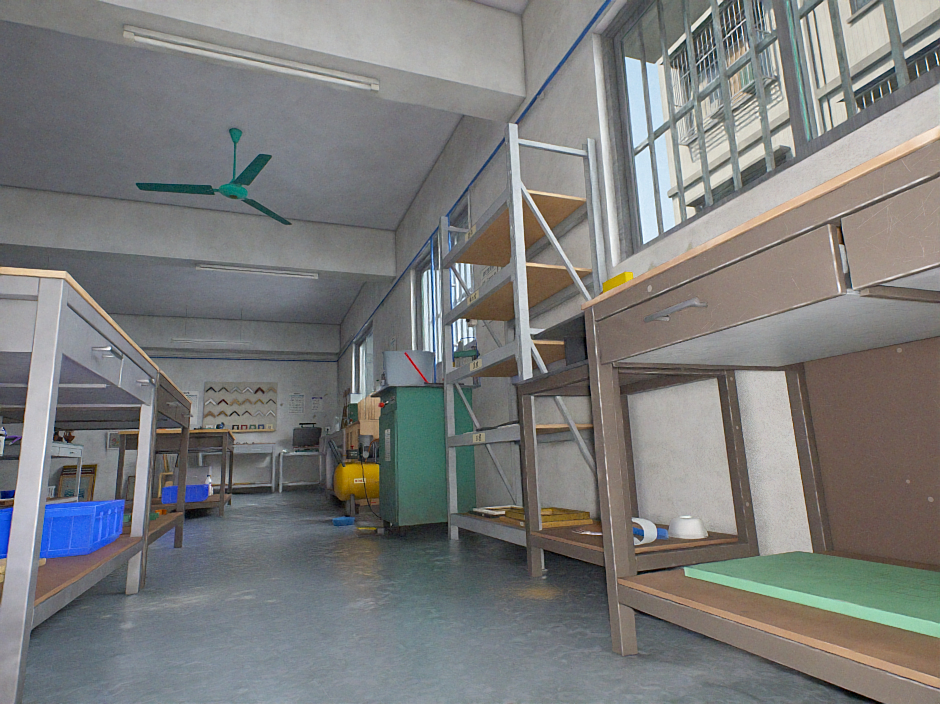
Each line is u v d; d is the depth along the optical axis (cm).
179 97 415.3
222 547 316.5
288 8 294.2
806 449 152.8
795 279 85.0
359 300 896.7
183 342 993.0
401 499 333.1
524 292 235.2
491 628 144.1
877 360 139.0
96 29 277.2
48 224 538.4
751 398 177.9
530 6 338.4
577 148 281.8
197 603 186.0
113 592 210.4
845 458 145.7
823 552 144.7
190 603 186.5
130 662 131.6
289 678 116.5
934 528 126.8
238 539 349.0
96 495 929.8
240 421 1027.6
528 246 316.5
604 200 257.9
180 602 188.7
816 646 80.1
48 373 112.8
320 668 121.3
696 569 120.0
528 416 214.7
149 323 979.7
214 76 394.5
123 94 410.3
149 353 997.4
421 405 348.7
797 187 165.3
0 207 527.4
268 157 401.6
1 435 514.7
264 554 283.6
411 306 585.0
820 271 81.3
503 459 354.1
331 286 863.7
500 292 282.4
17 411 222.6
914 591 96.8
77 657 137.5
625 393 227.9
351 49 302.9
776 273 88.1
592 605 162.1
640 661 117.7
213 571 243.0
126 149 479.2
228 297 898.6
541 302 302.8
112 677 122.6
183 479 331.4
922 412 129.5
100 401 203.5
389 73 314.2
